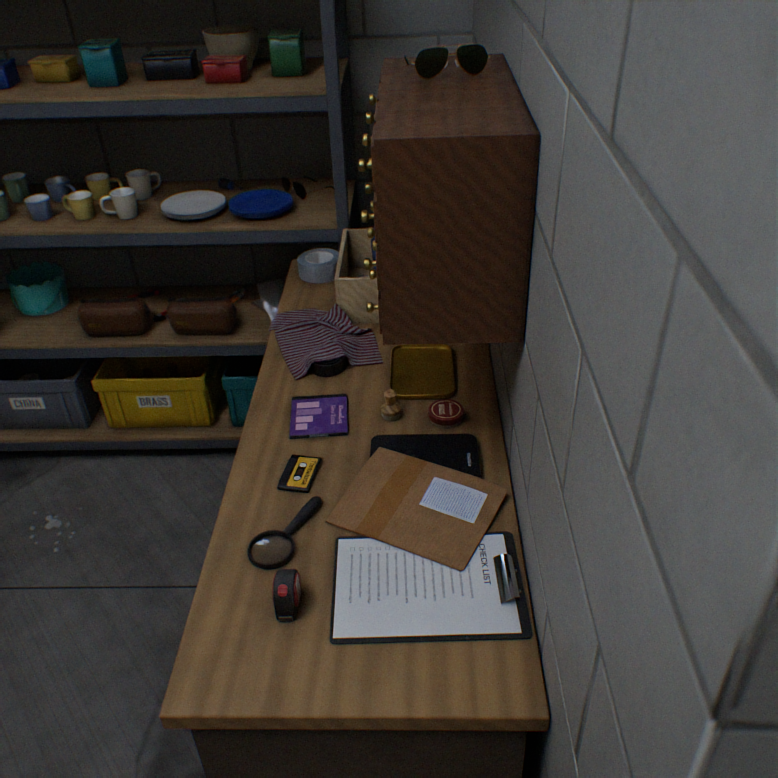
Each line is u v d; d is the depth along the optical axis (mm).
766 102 399
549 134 1029
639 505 640
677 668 550
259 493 1475
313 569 1312
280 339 1943
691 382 513
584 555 847
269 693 1121
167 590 2309
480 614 1217
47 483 2733
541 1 1080
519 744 1133
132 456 2839
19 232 2279
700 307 495
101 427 2795
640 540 634
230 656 1176
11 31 2348
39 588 2336
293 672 1148
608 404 732
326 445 1588
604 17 730
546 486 1090
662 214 571
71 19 2321
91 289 2833
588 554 827
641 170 617
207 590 1284
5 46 2375
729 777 512
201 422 2758
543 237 1097
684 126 519
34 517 2593
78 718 1976
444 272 1217
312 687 1127
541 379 1123
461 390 1732
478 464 1493
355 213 2615
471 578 1277
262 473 1523
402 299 1248
